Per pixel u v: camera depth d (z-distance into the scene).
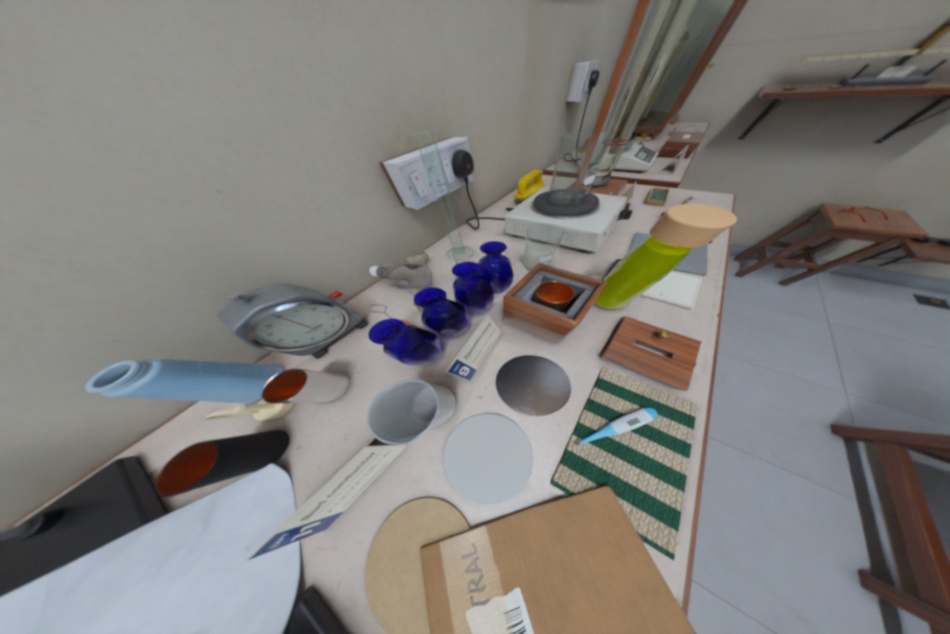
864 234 0.979
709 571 0.645
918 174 0.924
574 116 0.759
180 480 0.194
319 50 0.217
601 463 0.219
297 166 0.251
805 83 0.859
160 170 0.183
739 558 0.657
